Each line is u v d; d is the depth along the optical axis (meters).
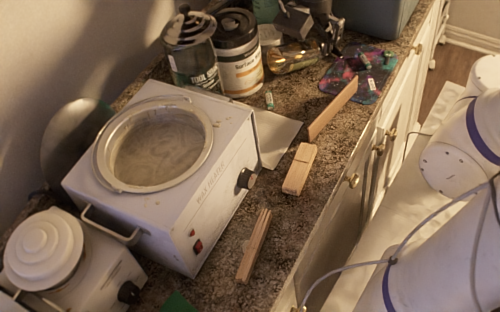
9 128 0.761
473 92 1.049
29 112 0.794
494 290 0.527
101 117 0.872
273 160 0.952
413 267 0.663
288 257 0.833
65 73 0.847
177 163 0.802
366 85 1.071
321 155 0.960
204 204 0.764
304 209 0.889
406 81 1.395
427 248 0.632
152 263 0.828
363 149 1.169
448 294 0.591
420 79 1.727
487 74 1.049
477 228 0.475
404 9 1.096
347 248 1.512
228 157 0.791
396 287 0.696
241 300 0.788
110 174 0.732
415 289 0.655
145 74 0.965
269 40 1.079
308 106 1.038
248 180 0.851
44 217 0.678
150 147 0.821
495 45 2.476
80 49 0.861
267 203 0.897
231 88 1.028
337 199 1.083
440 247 0.588
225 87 1.030
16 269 0.627
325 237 1.108
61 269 0.644
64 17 0.793
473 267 0.460
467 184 0.982
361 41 1.164
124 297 0.725
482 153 0.909
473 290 0.449
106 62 0.943
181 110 0.816
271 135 0.989
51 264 0.633
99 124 0.869
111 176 0.729
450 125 0.980
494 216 0.476
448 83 1.439
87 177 0.732
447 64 2.469
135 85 0.946
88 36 0.868
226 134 0.776
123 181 0.778
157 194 0.711
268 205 0.895
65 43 0.819
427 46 1.623
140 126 0.831
